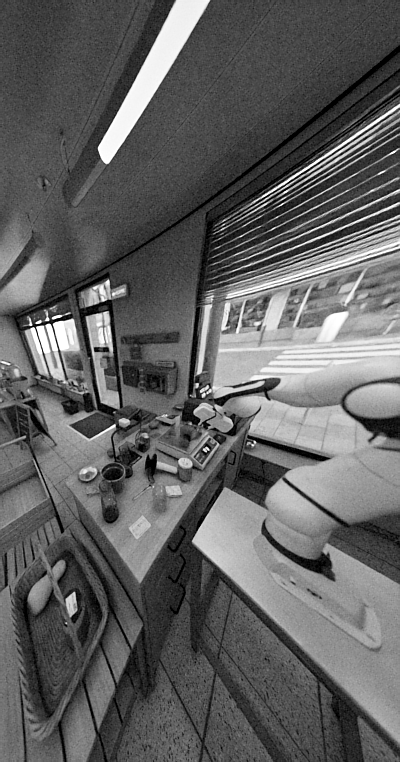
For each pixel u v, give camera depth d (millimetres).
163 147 1072
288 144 1269
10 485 1502
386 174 1134
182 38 607
